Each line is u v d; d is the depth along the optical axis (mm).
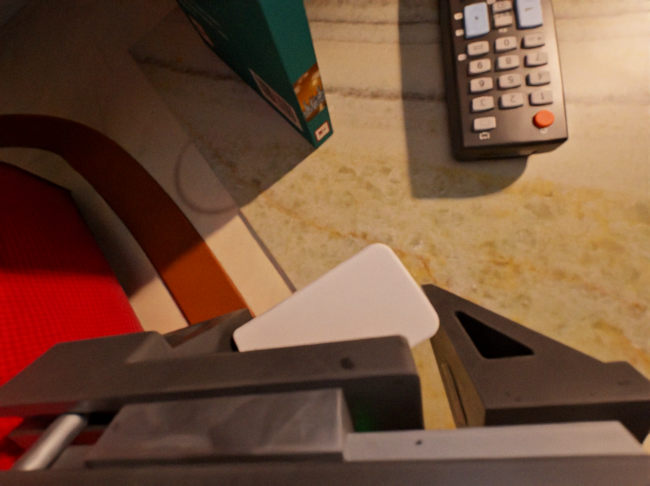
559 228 125
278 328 81
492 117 121
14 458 68
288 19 86
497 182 135
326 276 80
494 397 52
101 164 198
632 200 121
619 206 122
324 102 131
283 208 158
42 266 113
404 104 154
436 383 124
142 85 206
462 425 69
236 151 173
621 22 137
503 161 136
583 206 125
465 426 66
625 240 119
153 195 182
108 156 197
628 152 125
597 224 122
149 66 205
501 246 129
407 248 138
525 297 123
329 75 168
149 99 202
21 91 238
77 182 202
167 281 167
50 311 104
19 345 88
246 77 166
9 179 138
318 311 79
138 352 53
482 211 134
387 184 147
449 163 142
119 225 185
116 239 183
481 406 52
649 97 127
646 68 130
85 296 121
